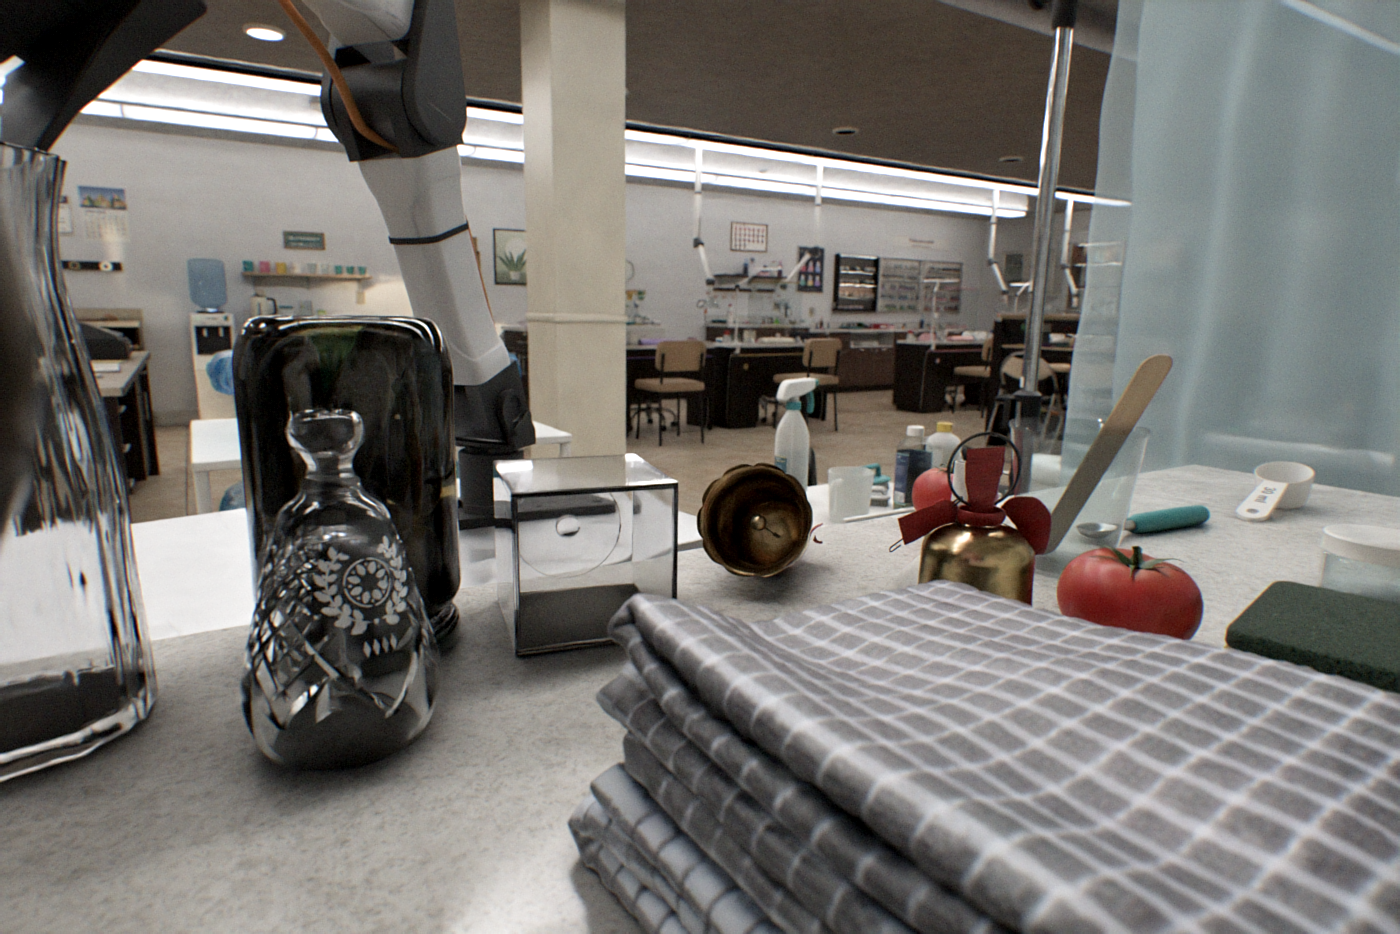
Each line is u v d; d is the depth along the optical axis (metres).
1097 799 0.149
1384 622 0.327
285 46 3.723
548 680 0.335
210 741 0.285
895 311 11.039
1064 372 8.772
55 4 0.358
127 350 3.988
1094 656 0.209
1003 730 0.169
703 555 0.509
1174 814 0.145
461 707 0.311
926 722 0.170
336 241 7.255
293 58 3.904
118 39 0.357
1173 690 0.186
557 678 0.337
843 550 0.524
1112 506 0.654
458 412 0.723
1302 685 0.189
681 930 0.189
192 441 1.476
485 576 0.615
